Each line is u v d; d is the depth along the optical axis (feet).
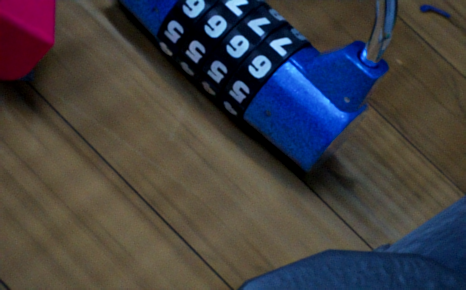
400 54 1.293
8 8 0.935
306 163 1.058
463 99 1.293
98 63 1.069
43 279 0.894
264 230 1.031
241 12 1.059
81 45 1.074
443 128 1.243
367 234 1.087
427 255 0.236
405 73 1.275
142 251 0.954
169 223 0.986
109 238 0.947
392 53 1.288
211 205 1.021
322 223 1.070
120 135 1.025
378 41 1.018
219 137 1.080
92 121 1.020
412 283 0.215
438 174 1.191
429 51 1.322
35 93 1.011
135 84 1.074
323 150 1.046
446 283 0.217
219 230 1.007
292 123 1.048
